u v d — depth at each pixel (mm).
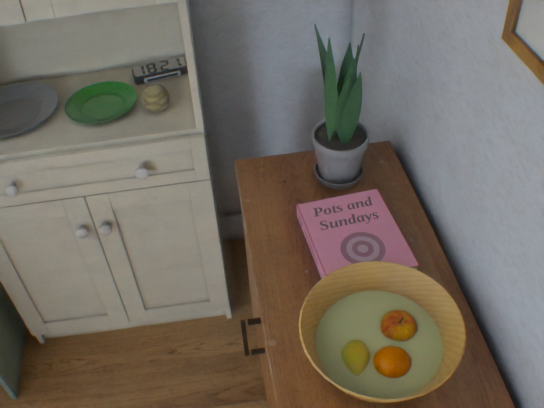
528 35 786
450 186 1175
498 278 1007
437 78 1162
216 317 2065
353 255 1160
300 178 1385
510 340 985
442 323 1002
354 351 970
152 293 1880
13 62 1642
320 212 1251
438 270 1168
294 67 1849
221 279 1871
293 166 1417
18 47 1614
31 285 1767
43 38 1609
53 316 1886
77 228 1622
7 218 1555
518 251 922
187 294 1910
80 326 1931
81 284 1798
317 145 1279
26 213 1554
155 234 1697
